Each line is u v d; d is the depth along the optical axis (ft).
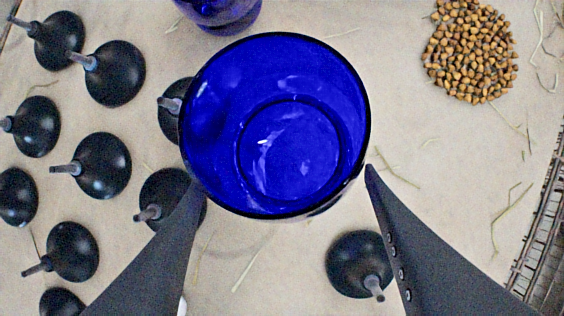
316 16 1.092
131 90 1.070
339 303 1.122
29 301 1.163
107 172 1.050
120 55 1.042
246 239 1.124
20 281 1.161
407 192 1.103
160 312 0.310
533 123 1.080
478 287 0.275
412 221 0.369
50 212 1.144
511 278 1.149
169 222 0.412
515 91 1.079
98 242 1.141
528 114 1.080
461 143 1.092
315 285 1.122
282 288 1.126
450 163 1.095
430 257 0.318
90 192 1.080
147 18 1.108
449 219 1.102
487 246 1.100
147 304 0.303
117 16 1.111
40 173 1.140
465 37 1.048
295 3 1.092
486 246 1.101
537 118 1.079
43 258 0.962
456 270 0.298
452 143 1.093
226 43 1.104
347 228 1.113
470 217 1.099
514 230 1.095
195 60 1.109
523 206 1.091
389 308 1.118
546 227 3.639
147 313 0.294
